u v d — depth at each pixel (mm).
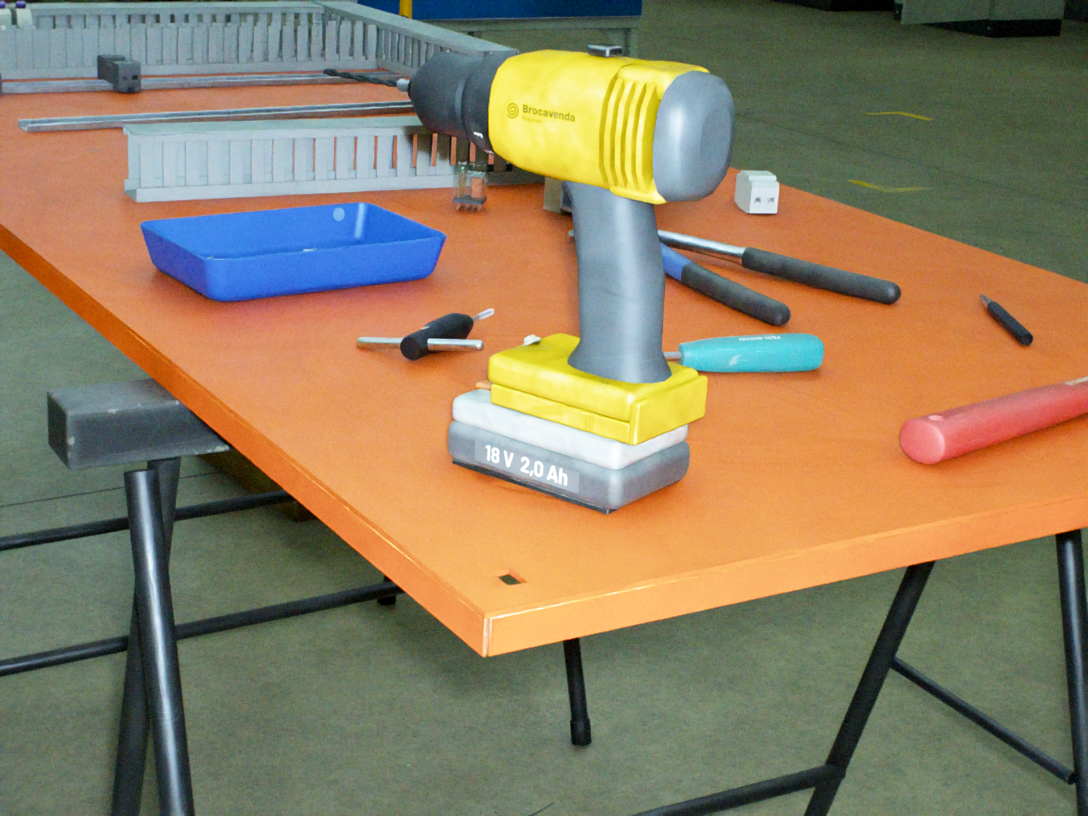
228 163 1635
